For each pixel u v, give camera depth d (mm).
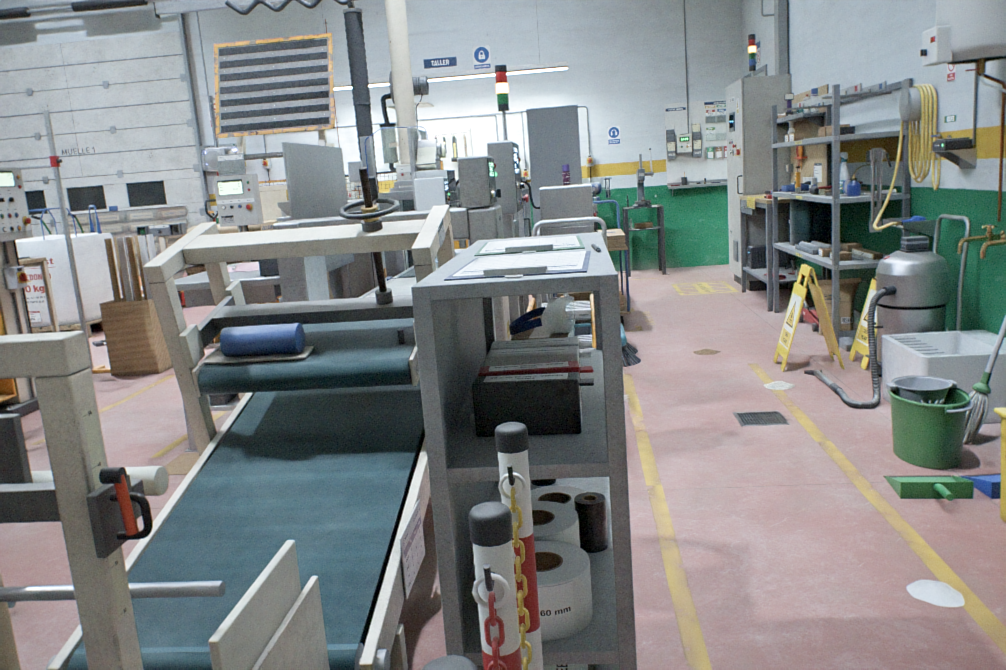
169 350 2301
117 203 10249
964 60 3683
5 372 833
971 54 3442
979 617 2145
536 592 1114
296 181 3858
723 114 9445
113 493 864
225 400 4044
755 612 2250
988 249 3936
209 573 1860
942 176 4386
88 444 852
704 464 3379
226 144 9936
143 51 9852
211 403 4038
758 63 8517
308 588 1474
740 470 3284
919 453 3167
